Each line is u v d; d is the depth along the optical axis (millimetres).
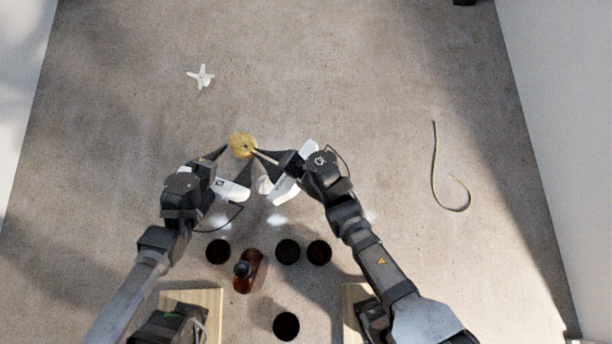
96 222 891
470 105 994
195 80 1026
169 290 823
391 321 477
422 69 1034
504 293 830
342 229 570
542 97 904
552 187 879
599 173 736
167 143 961
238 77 1028
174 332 648
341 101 1000
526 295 829
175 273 850
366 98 1003
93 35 1081
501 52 1051
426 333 411
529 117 959
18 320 817
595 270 756
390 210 897
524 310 818
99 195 914
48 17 1079
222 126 977
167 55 1055
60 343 801
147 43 1070
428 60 1044
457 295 829
